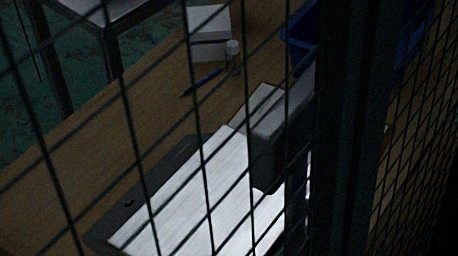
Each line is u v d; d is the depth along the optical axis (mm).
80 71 2937
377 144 647
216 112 1372
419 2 1499
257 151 741
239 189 1079
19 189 1242
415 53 1445
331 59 520
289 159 781
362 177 646
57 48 3072
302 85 782
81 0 1743
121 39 3100
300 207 907
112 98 308
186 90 1414
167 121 1359
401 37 1523
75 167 1277
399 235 1905
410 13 1528
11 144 2617
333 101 548
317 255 709
